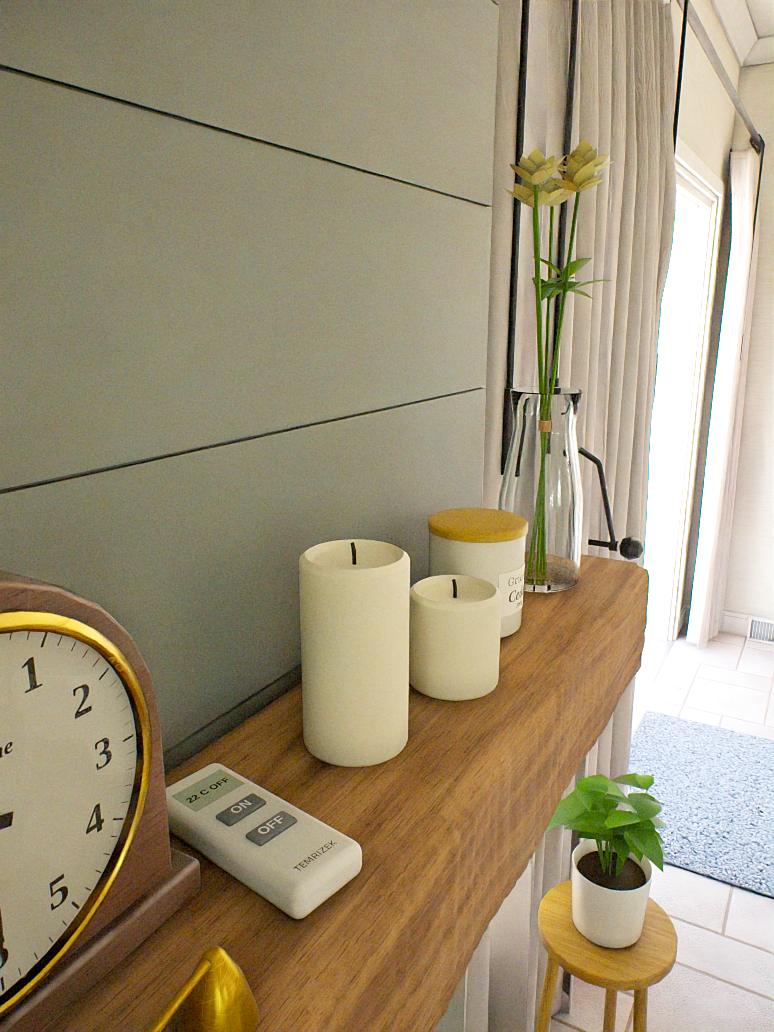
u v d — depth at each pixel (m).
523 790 0.554
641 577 0.859
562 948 1.272
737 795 2.610
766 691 3.346
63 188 0.379
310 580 0.469
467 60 0.731
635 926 1.261
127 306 0.422
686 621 4.036
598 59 1.284
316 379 0.585
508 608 0.672
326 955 0.354
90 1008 0.321
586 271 1.307
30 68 0.357
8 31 0.346
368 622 0.465
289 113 0.519
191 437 0.478
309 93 0.534
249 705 0.564
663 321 3.525
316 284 0.569
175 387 0.461
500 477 1.095
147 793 0.347
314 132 0.544
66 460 0.401
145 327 0.435
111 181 0.403
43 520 0.394
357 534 0.667
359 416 0.645
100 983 0.333
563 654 0.651
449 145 0.722
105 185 0.400
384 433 0.685
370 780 0.477
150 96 0.418
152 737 0.345
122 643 0.322
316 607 0.470
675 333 3.511
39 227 0.371
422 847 0.426
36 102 0.361
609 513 1.440
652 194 1.598
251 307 0.510
